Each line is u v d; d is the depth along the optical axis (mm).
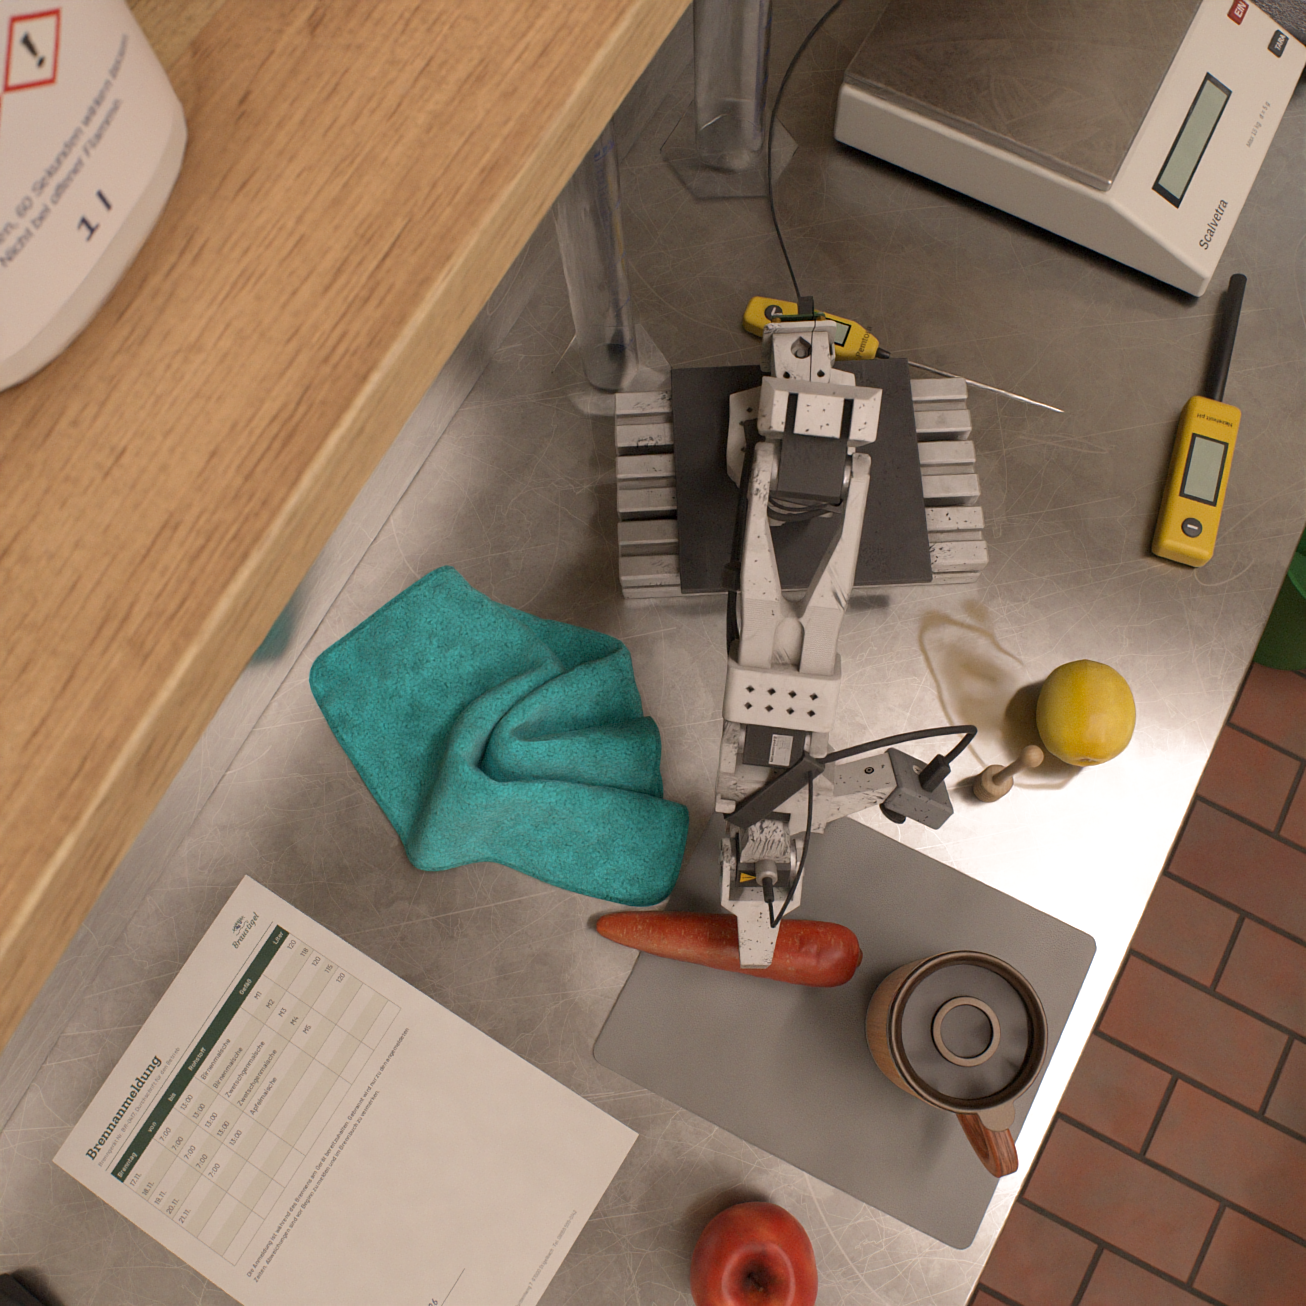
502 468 832
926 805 619
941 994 623
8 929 268
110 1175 709
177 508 296
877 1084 708
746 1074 713
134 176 299
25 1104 722
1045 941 728
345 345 307
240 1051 727
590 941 740
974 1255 681
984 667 779
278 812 769
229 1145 712
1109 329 847
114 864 296
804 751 581
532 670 755
